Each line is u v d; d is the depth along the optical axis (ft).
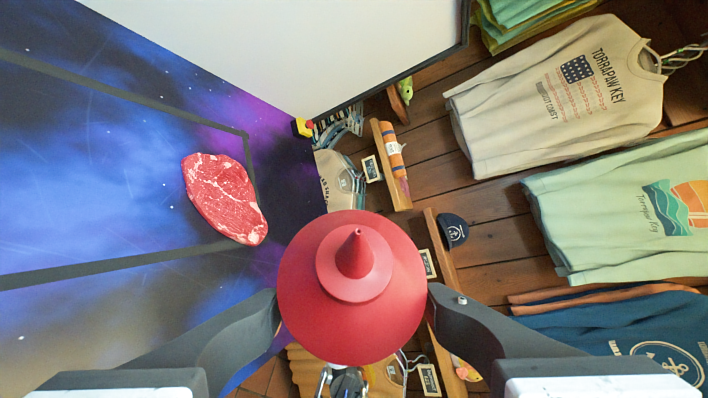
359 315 0.328
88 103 1.359
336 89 2.987
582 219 2.848
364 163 3.816
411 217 4.402
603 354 2.718
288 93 2.825
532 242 3.623
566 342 2.865
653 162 2.582
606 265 2.745
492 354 0.291
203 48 1.975
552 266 3.512
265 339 0.368
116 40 1.588
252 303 0.380
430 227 3.318
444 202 4.170
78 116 1.304
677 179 2.513
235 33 1.918
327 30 2.110
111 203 1.320
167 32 1.773
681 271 2.474
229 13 1.753
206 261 1.691
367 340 0.335
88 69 1.405
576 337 2.786
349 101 3.289
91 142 1.320
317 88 2.872
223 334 0.316
